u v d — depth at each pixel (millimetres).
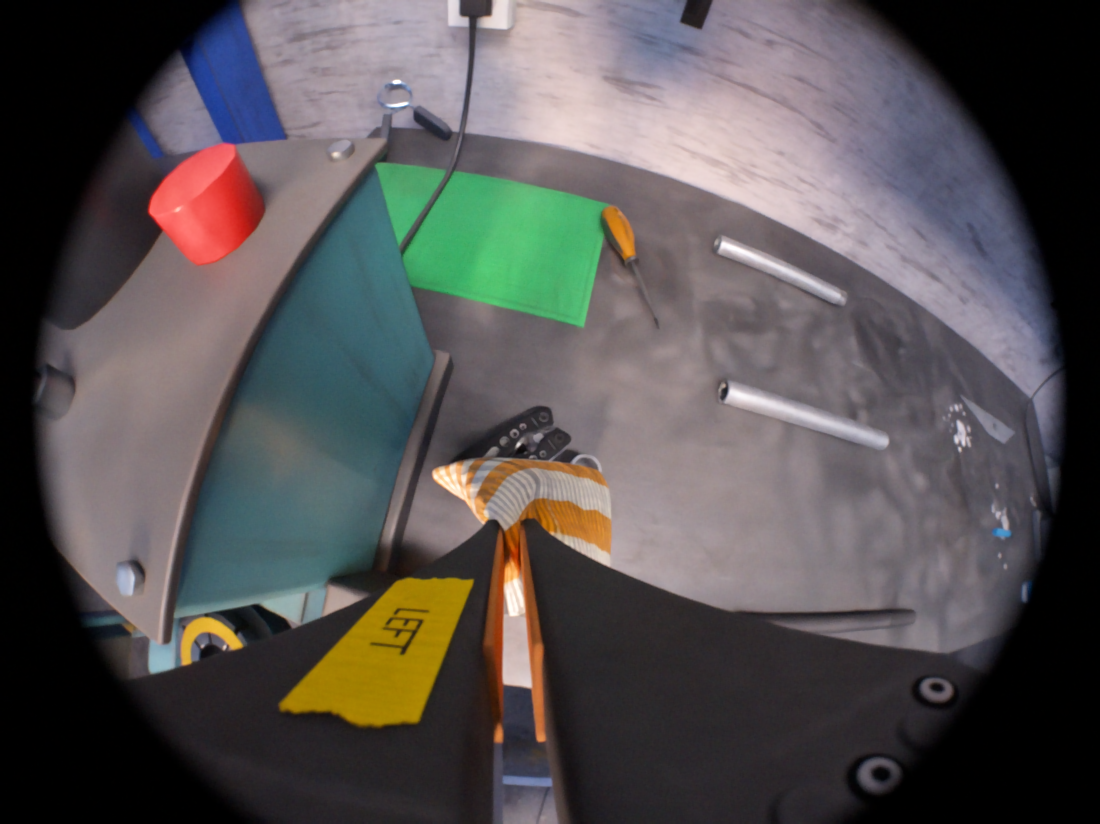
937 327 535
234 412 95
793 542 339
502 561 77
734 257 454
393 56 386
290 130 509
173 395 81
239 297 95
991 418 481
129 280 91
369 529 239
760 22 260
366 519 231
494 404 352
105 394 75
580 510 116
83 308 76
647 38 329
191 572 76
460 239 414
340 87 433
